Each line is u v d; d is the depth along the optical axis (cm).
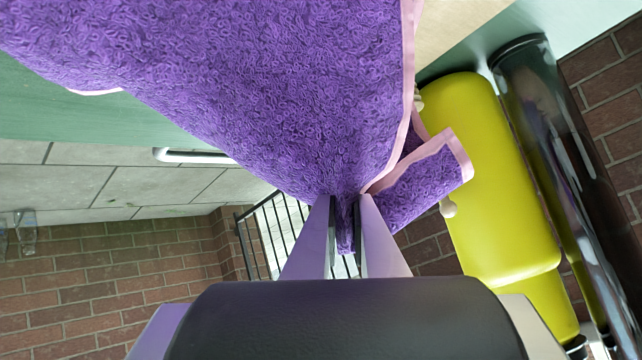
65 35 14.8
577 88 107.5
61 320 180.6
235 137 18.3
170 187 190.4
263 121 17.8
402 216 19.2
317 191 19.3
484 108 32.2
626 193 101.1
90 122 26.0
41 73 18.9
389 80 17.2
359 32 16.8
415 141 23.5
